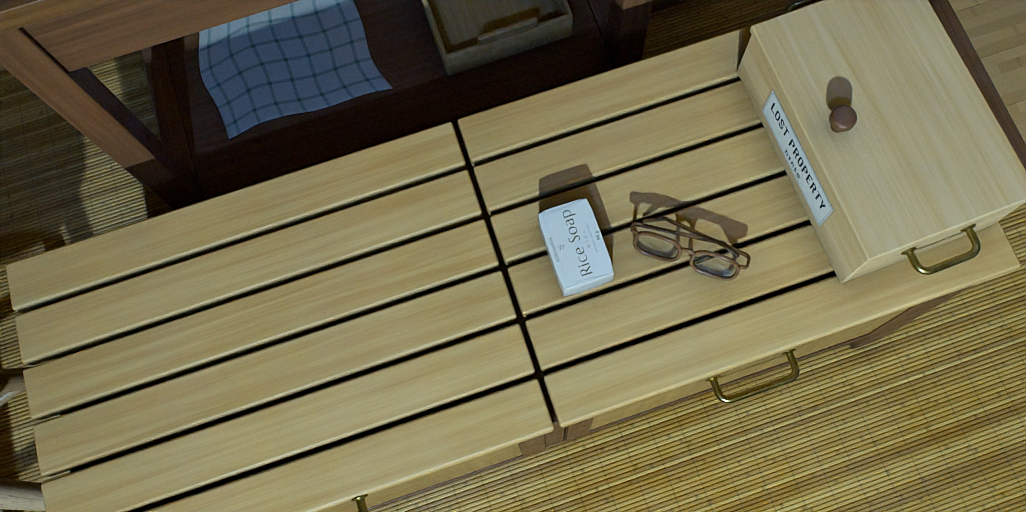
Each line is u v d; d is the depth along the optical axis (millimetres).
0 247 1508
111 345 1010
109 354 1007
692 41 1577
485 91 1340
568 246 989
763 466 1365
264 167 1317
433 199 1048
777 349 984
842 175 929
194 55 1375
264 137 1331
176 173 1223
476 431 969
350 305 1014
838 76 962
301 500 955
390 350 998
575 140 1063
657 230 1001
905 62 964
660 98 1076
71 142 1560
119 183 1535
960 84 954
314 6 1391
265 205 1053
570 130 1071
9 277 1038
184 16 927
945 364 1400
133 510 972
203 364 1011
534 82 1342
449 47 1357
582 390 978
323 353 1000
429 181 1056
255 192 1058
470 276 1032
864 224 913
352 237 1038
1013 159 928
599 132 1065
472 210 1042
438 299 1013
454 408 977
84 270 1037
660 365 983
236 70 1364
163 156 1189
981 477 1349
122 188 1532
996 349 1404
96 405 992
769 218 1027
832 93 956
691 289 1006
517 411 974
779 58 970
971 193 919
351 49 1367
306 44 1372
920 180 925
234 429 979
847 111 920
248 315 1015
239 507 955
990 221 980
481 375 987
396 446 968
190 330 1012
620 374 982
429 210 1044
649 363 984
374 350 999
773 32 979
